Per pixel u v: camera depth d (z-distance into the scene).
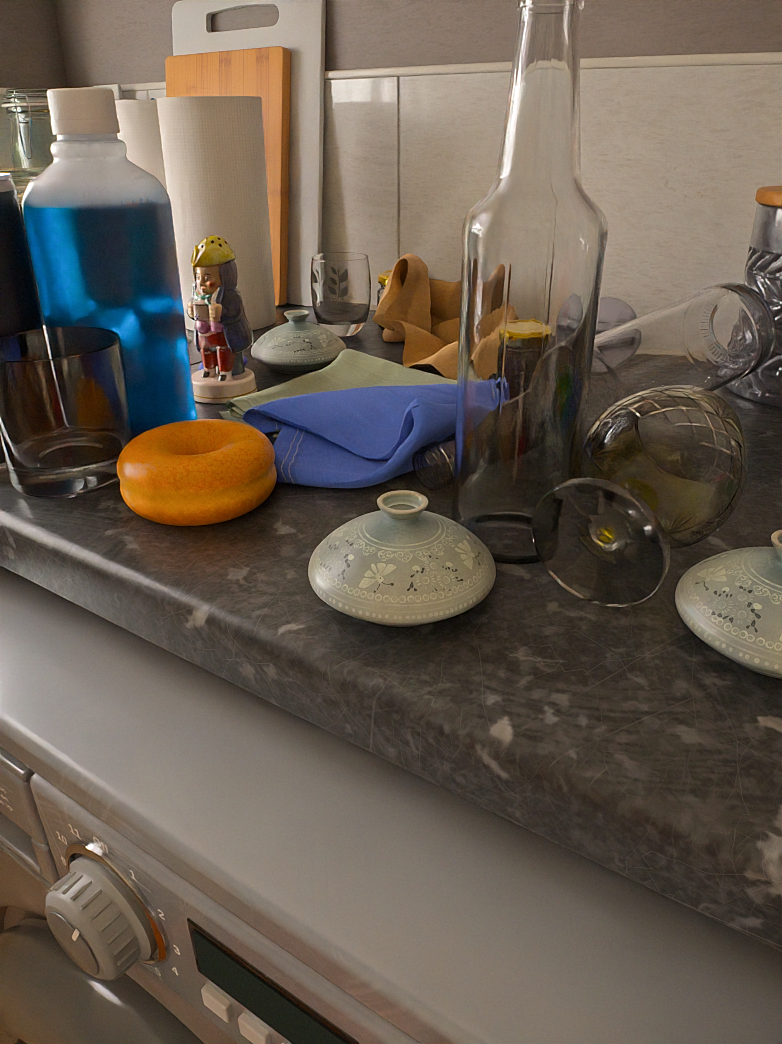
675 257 0.733
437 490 0.483
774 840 0.245
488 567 0.356
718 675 0.319
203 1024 0.391
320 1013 0.302
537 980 0.270
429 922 0.291
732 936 0.283
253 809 0.340
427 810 0.339
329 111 0.883
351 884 0.306
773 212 0.579
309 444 0.531
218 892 0.316
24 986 0.463
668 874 0.263
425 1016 0.262
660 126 0.696
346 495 0.477
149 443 0.447
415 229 0.880
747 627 0.305
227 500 0.428
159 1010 0.427
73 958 0.374
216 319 0.603
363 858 0.317
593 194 0.753
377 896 0.301
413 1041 0.277
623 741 0.286
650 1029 0.254
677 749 0.282
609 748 0.283
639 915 0.292
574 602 0.369
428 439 0.470
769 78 0.634
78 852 0.378
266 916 0.300
